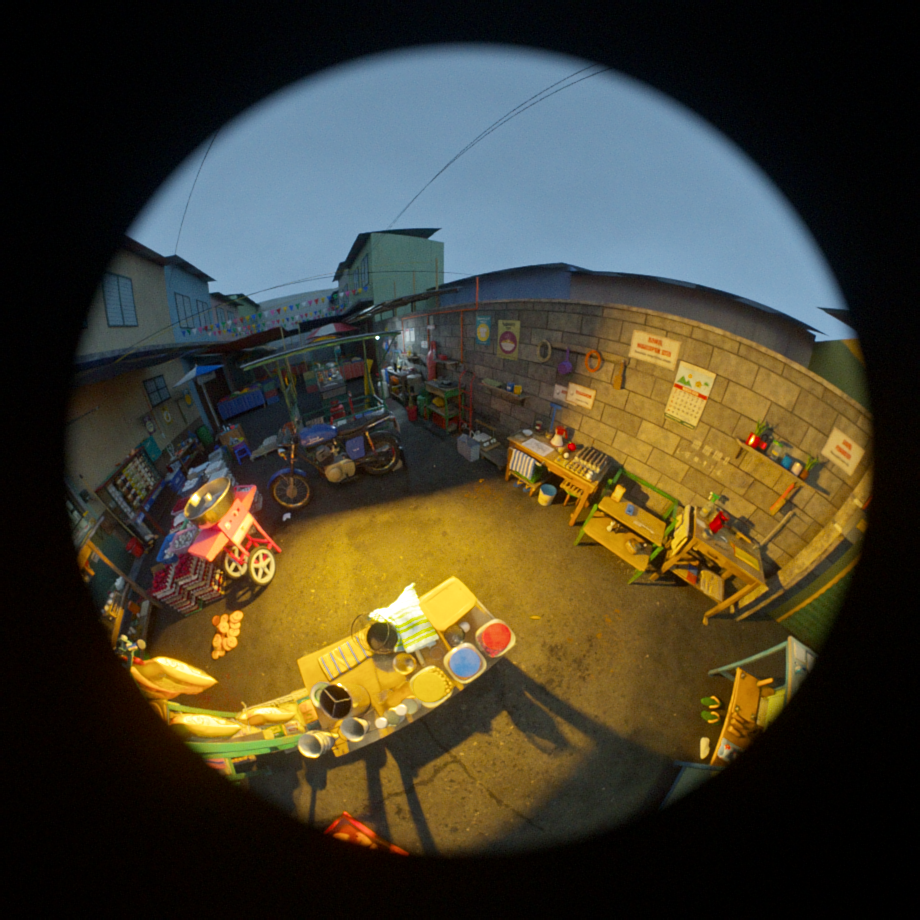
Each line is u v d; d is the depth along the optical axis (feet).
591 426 6.455
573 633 3.668
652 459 4.999
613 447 6.029
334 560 5.250
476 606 2.616
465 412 12.066
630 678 2.342
